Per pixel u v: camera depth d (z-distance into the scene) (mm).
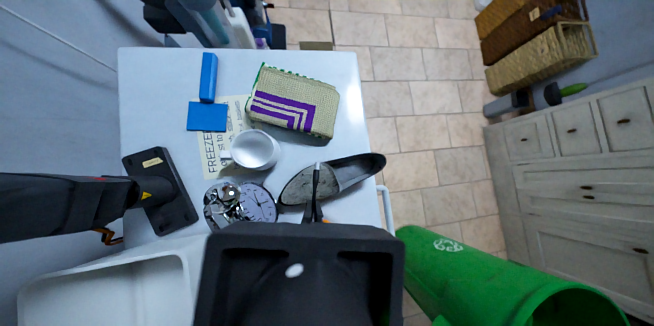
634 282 825
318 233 70
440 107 1388
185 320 262
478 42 1521
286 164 311
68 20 277
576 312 605
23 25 230
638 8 956
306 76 312
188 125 286
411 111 1339
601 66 1095
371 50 1330
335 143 331
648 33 938
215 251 60
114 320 224
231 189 175
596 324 564
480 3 1502
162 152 270
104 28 329
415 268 861
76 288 195
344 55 351
